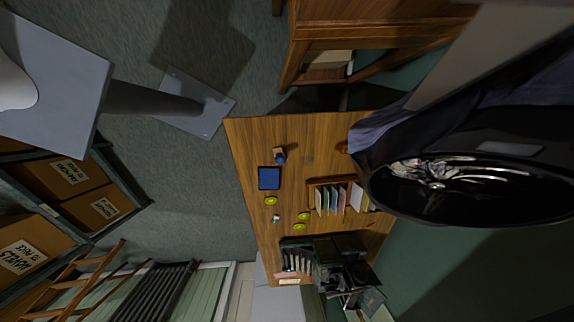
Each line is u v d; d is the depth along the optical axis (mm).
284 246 559
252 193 468
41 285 1526
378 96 649
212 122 988
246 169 420
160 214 1412
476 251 375
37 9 683
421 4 215
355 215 559
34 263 687
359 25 250
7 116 298
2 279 607
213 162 1159
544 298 282
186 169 1175
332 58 605
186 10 717
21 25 234
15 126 309
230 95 922
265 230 570
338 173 449
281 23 764
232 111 971
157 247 1676
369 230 616
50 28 718
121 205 1082
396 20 246
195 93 893
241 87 903
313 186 425
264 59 838
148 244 1637
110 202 1015
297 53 362
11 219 668
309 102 974
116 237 1541
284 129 366
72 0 676
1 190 635
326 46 347
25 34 240
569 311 258
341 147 370
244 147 384
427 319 533
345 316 1337
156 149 1072
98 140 1011
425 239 507
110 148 1046
